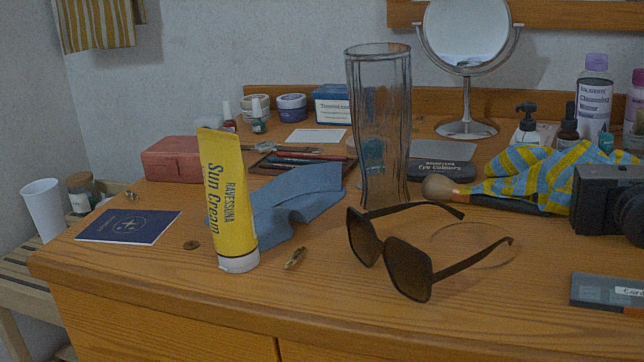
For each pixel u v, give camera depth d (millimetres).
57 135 1326
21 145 1218
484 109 962
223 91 1177
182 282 564
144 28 1184
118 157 1390
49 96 1289
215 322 536
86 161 1434
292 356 532
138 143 1340
